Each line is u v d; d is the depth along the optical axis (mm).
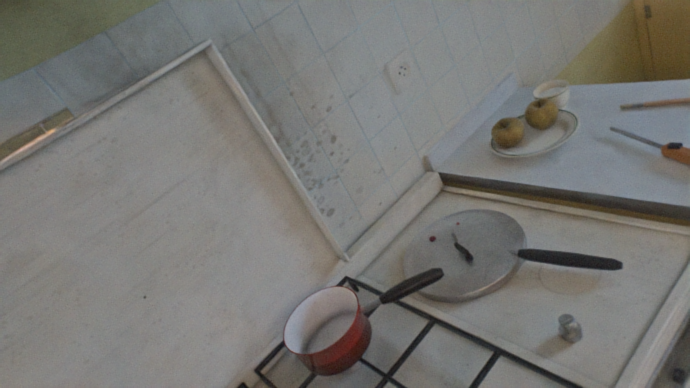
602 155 982
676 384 710
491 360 710
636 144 964
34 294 679
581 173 965
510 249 887
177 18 813
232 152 819
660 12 1667
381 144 1117
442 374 774
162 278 779
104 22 750
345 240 1092
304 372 907
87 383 736
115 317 745
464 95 1265
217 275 834
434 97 1200
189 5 821
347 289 867
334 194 1055
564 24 1487
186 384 829
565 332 717
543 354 727
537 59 1432
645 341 674
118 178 720
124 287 746
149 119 734
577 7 1514
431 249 966
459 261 905
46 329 694
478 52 1274
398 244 1088
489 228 943
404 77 1127
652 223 825
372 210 1129
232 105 808
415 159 1190
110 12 753
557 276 828
